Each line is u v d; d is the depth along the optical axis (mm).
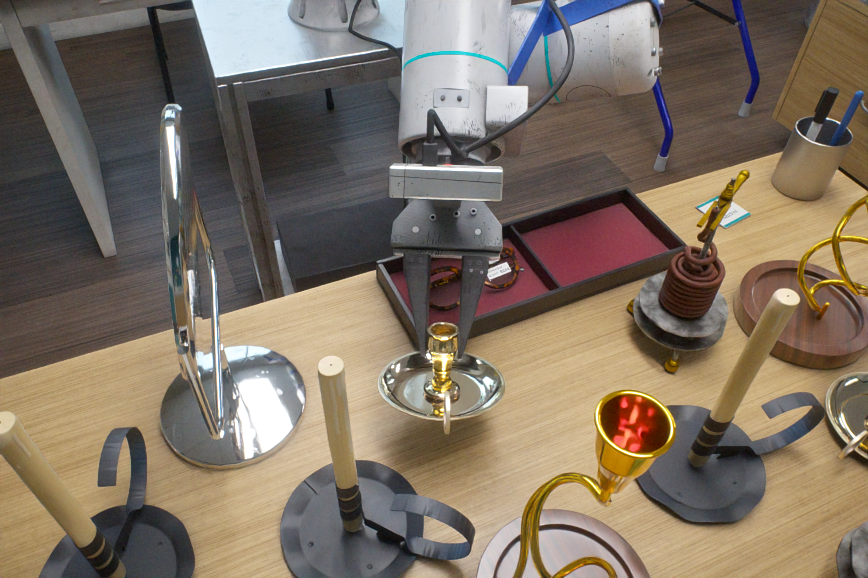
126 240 1948
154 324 1740
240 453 642
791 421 687
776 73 2641
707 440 611
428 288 621
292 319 768
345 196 2097
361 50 1133
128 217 2015
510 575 562
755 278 789
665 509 622
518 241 831
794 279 799
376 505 618
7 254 1902
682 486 635
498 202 2089
